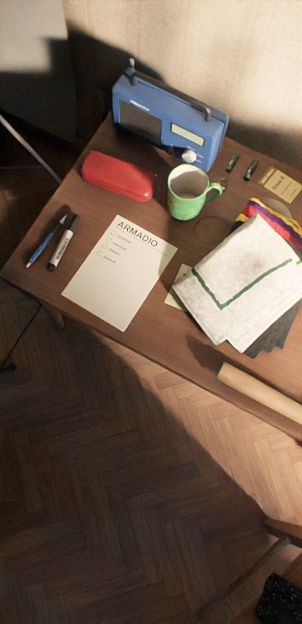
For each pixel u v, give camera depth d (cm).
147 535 125.5
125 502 127.9
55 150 161.6
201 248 105.2
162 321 99.8
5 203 155.1
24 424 133.7
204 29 97.2
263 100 105.2
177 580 122.4
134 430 133.7
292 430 93.5
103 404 135.8
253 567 104.4
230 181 110.6
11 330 142.0
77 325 142.8
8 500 127.5
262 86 102.1
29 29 117.8
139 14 101.9
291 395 95.6
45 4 108.2
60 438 132.7
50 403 135.6
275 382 96.3
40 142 162.5
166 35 103.1
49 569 122.6
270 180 110.8
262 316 96.8
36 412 134.7
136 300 101.1
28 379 137.6
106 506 127.5
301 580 82.3
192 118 100.7
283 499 128.9
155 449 132.3
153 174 106.5
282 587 80.9
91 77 126.5
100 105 133.4
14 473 129.6
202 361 97.4
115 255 104.2
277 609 80.0
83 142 153.7
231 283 97.5
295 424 93.8
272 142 114.5
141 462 131.1
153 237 105.7
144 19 102.3
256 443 133.3
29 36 120.0
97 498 128.1
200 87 110.9
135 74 100.0
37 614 119.5
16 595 120.7
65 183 109.6
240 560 124.1
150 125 106.6
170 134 105.4
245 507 128.1
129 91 102.5
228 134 119.5
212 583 122.4
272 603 80.3
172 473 130.4
